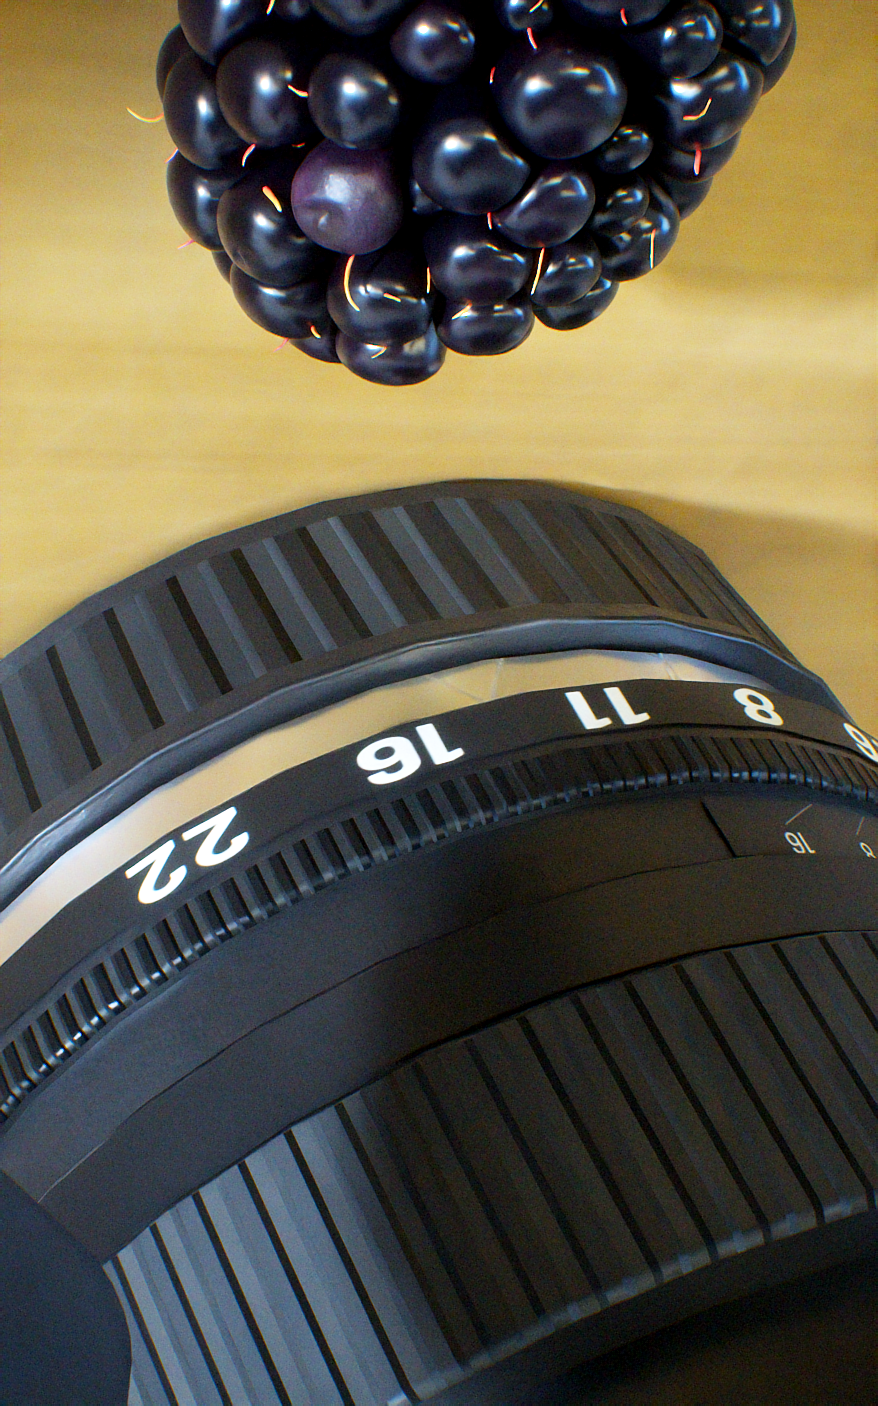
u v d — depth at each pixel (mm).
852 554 166
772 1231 113
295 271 109
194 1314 117
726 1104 116
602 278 115
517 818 129
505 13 100
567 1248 112
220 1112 122
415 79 103
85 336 131
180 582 141
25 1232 88
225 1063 123
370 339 110
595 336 144
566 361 145
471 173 102
